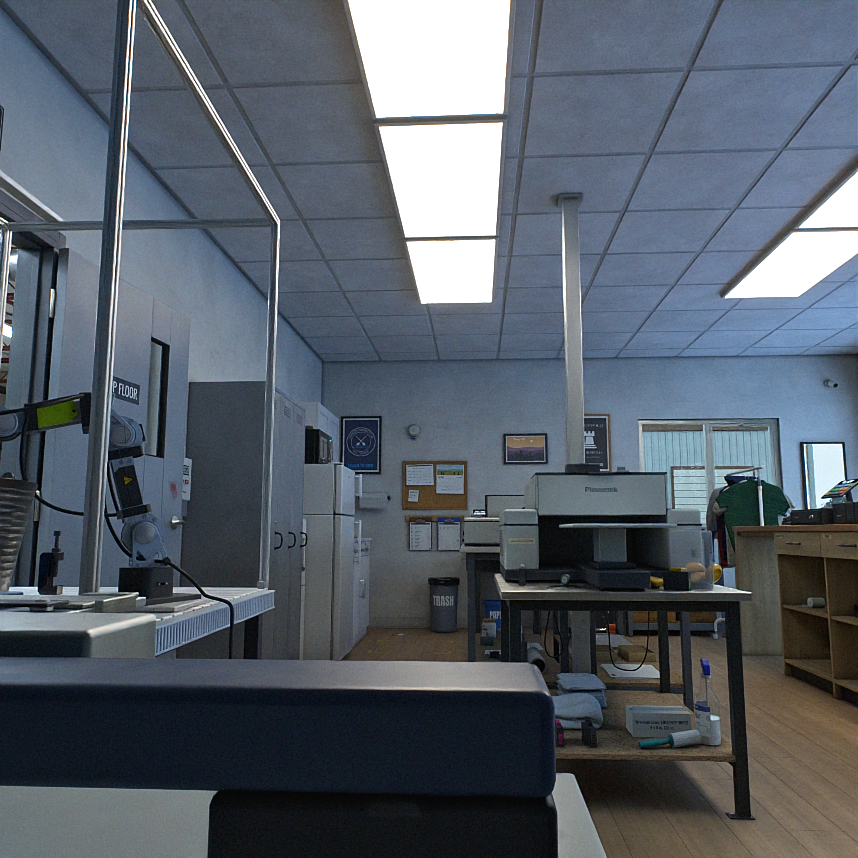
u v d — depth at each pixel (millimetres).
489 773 118
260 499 3863
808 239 4240
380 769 119
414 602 7040
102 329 1016
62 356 2637
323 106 2967
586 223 4092
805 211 3936
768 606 5504
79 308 2738
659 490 2873
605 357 7236
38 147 2617
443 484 7168
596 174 3530
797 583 4777
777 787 2643
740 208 3910
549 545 3478
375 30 2475
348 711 120
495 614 6588
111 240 1028
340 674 134
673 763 2917
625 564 2570
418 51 2583
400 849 117
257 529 3842
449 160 3341
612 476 2891
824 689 4257
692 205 3865
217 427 3931
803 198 3783
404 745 119
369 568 7111
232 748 121
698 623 6453
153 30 1194
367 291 5254
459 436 7233
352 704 121
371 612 7052
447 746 119
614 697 3227
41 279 2675
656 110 2994
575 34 2537
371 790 119
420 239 4257
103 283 1021
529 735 118
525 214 3981
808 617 4744
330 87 2840
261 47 2606
